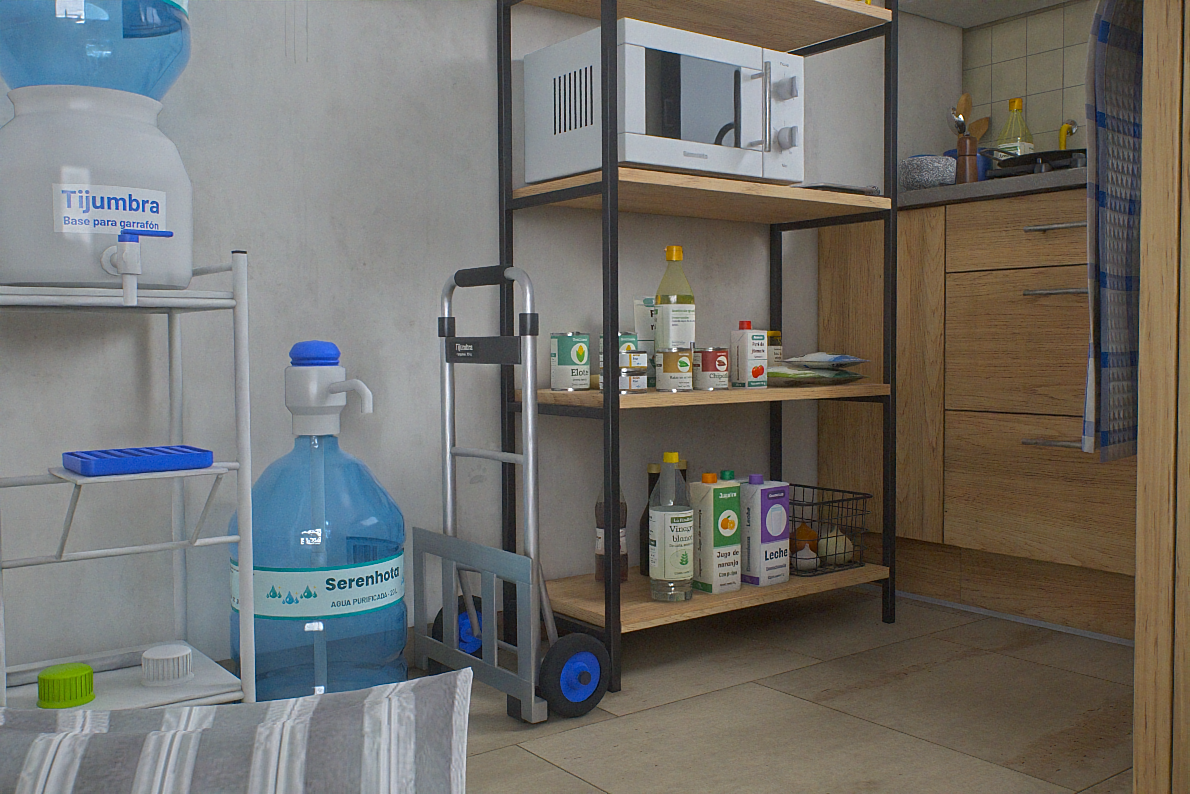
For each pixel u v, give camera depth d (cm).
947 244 234.0
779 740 162.9
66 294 134.2
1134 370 73.1
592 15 218.8
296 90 184.8
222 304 145.1
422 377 200.7
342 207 190.3
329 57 188.1
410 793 101.1
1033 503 220.0
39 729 104.8
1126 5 69.2
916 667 198.9
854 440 255.7
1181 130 55.4
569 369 203.1
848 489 257.6
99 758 98.1
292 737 101.7
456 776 107.1
